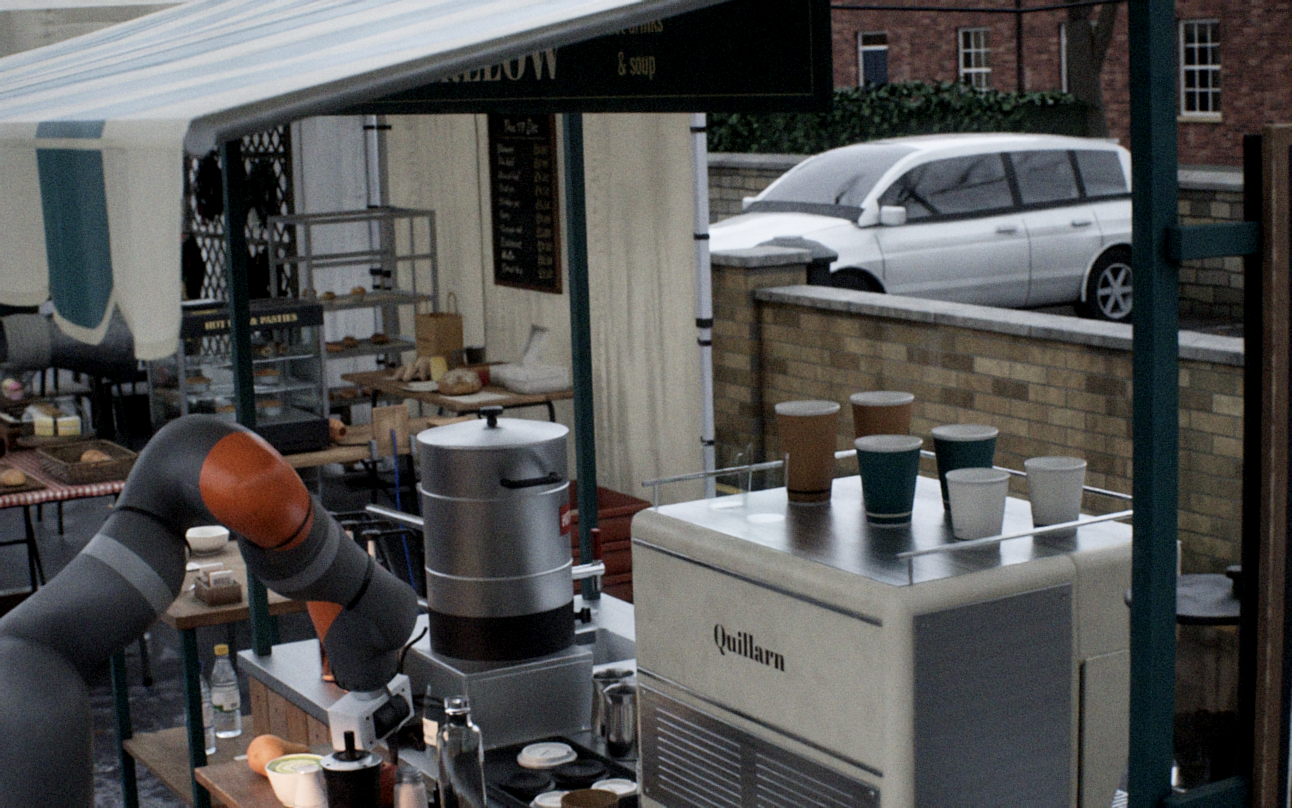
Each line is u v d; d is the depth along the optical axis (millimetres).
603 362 8763
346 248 11047
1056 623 2564
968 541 2508
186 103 1536
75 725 2584
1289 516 1959
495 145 9310
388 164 10456
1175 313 1907
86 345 9730
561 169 8932
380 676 3140
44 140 1691
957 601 2485
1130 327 8032
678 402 8315
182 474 2783
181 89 1759
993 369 8496
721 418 10222
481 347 9332
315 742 3866
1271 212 1907
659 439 8468
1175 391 1918
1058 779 2597
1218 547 7485
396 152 10369
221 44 2472
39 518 10059
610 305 8662
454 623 3575
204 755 4431
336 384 11335
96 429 12492
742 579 2712
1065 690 2585
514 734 3556
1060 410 8166
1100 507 8021
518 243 9216
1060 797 2603
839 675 2549
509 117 9166
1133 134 1892
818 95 2287
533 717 3570
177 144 1387
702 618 2815
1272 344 1925
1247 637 2003
